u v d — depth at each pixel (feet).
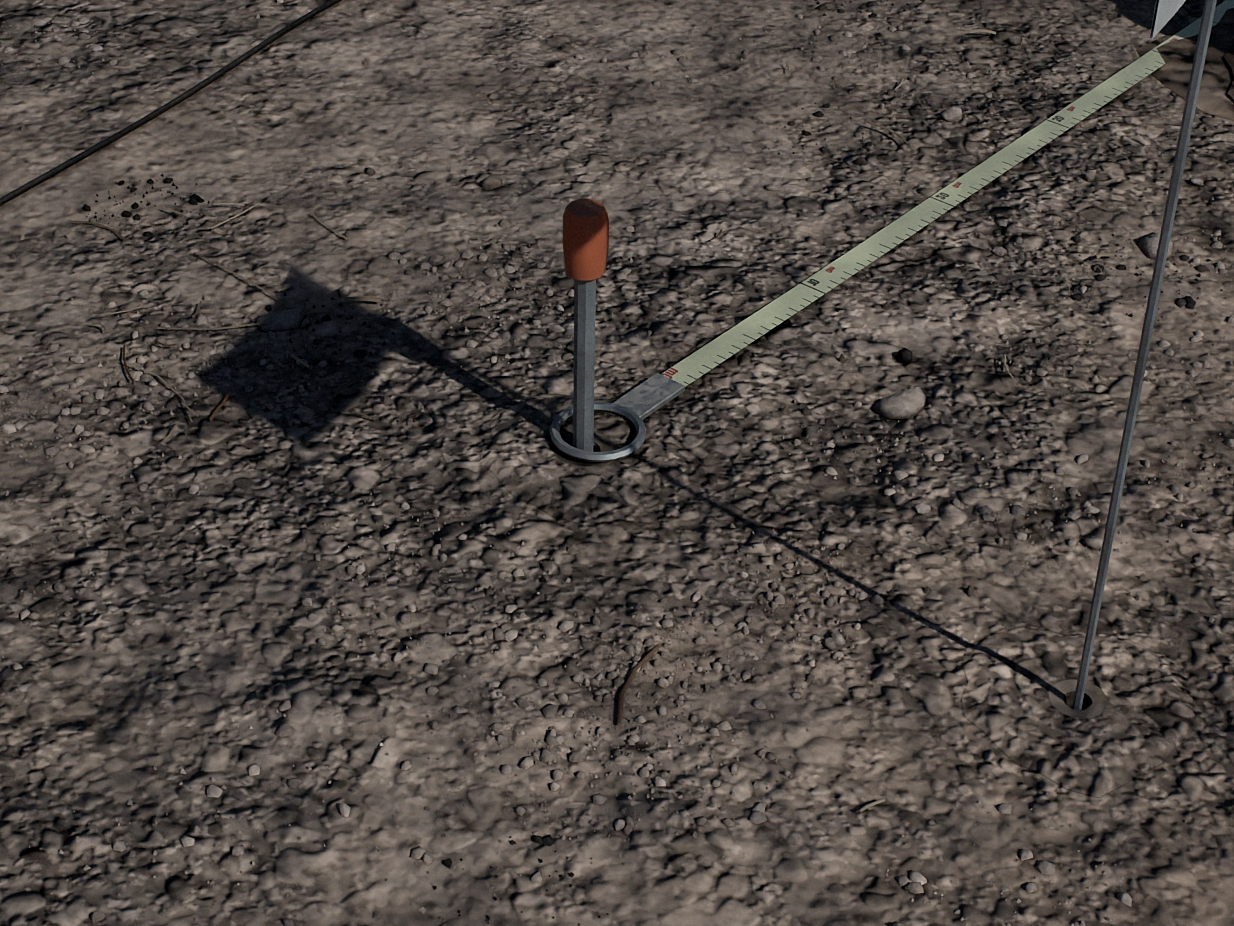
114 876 2.314
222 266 3.240
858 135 3.607
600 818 2.392
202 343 3.094
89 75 3.711
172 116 3.607
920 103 3.697
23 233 3.312
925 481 2.879
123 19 3.876
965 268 3.292
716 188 3.463
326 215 3.374
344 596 2.674
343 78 3.725
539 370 3.060
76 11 3.896
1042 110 3.685
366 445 2.915
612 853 2.353
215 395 2.997
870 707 2.539
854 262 3.285
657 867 2.338
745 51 3.824
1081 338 3.150
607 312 3.179
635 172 3.498
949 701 2.550
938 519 2.816
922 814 2.408
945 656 2.611
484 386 3.027
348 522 2.786
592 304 2.774
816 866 2.345
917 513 2.825
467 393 3.013
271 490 2.835
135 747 2.464
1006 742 2.492
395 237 3.328
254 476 2.857
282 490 2.835
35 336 3.099
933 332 3.155
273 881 2.312
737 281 3.251
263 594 2.674
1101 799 2.432
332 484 2.847
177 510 2.798
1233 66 3.792
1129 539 2.792
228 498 2.820
